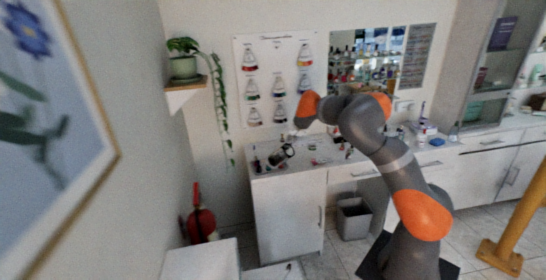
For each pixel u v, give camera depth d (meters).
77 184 0.463
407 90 1.946
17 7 0.390
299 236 1.757
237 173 1.961
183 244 1.195
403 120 2.066
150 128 0.952
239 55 1.560
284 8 1.512
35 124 0.387
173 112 1.311
